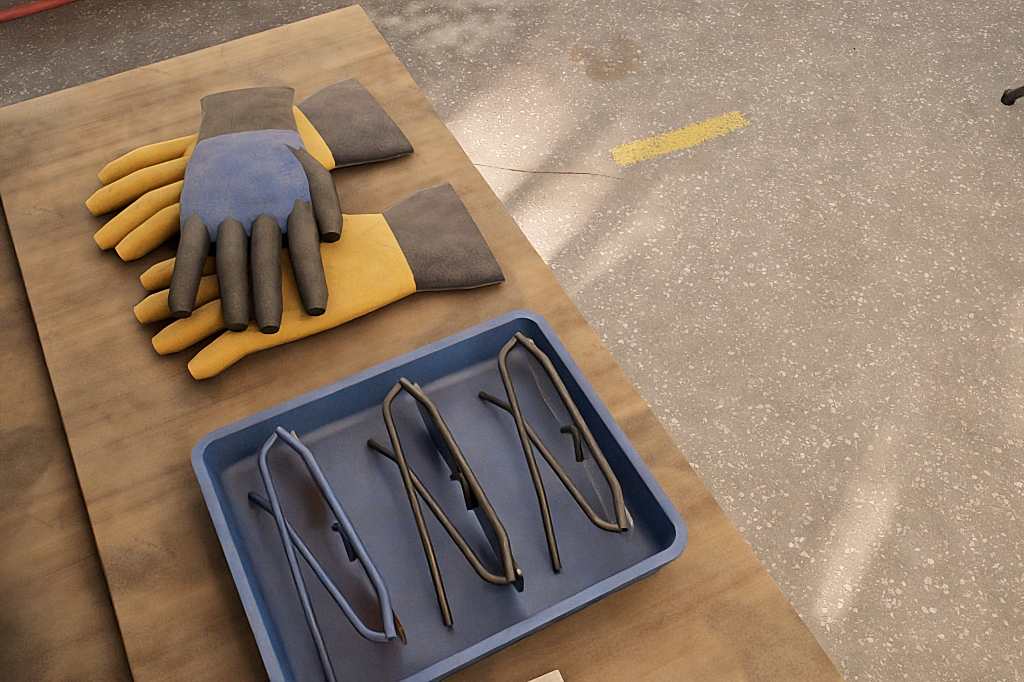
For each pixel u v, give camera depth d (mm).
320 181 721
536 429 643
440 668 517
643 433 645
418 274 707
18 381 698
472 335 652
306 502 612
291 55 895
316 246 684
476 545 593
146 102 856
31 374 701
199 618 571
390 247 716
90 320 708
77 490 644
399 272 704
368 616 567
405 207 748
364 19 928
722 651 556
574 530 598
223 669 553
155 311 692
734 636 561
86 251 749
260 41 908
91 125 839
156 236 732
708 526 604
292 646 555
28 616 592
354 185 790
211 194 709
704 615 569
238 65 887
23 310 738
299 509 609
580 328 699
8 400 688
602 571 582
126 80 875
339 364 682
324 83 870
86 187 792
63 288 727
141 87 869
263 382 673
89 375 678
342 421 644
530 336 670
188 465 634
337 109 817
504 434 641
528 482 619
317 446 637
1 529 627
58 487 645
